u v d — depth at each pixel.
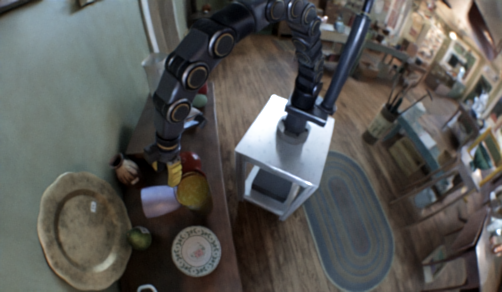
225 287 0.375
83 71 0.306
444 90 3.310
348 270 1.027
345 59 0.445
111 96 0.476
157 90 0.202
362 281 0.970
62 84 0.230
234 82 2.183
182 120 0.236
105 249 0.311
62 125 0.248
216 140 0.636
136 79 0.675
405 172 1.541
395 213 1.288
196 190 0.379
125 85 0.574
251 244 1.131
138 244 0.353
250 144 0.740
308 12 0.240
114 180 0.472
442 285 0.784
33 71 0.118
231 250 0.432
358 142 1.742
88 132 0.355
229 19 0.170
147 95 0.813
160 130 0.234
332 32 1.874
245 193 1.183
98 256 0.279
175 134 0.253
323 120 0.596
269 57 2.719
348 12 2.985
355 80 2.593
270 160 0.702
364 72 2.709
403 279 0.934
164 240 0.427
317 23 0.286
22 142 0.119
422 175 1.557
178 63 0.179
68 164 0.268
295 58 2.794
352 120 1.943
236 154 0.741
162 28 1.349
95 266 0.256
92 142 0.373
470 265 0.390
